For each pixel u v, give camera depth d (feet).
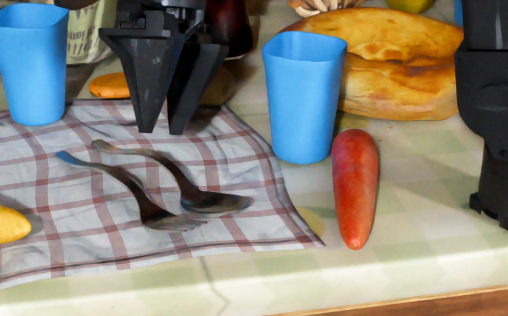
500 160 2.768
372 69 3.384
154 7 2.775
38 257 2.690
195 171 3.094
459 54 2.674
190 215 2.879
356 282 2.691
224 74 3.413
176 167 2.961
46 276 2.617
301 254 2.720
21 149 3.206
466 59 2.672
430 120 3.388
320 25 3.716
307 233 2.803
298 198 2.968
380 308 2.931
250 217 2.871
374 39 3.771
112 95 3.457
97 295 2.559
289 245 2.751
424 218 2.878
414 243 2.768
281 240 2.772
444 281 2.748
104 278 2.618
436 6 4.335
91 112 3.429
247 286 2.628
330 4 4.105
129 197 2.961
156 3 2.818
